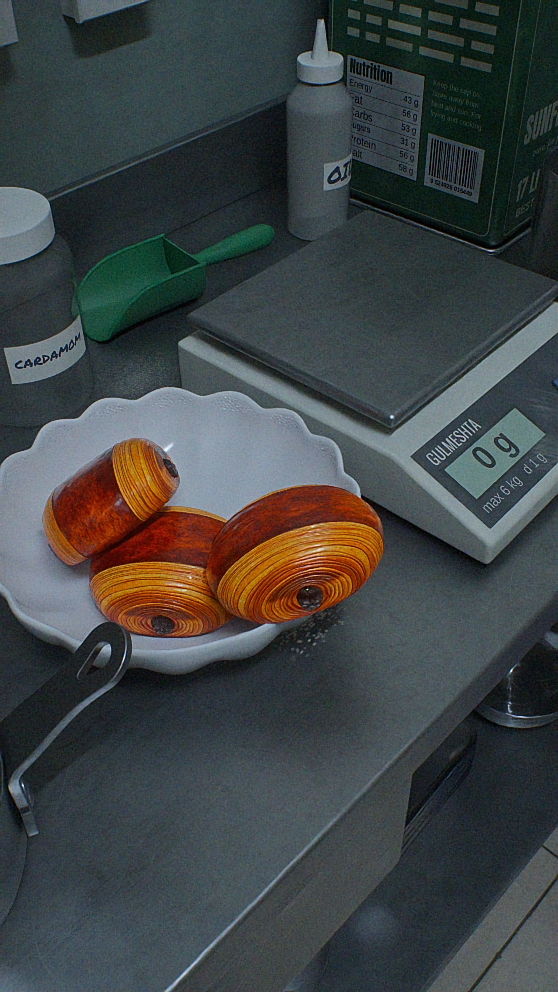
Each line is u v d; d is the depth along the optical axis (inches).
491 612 25.42
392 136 39.16
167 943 19.31
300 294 30.68
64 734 22.89
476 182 37.66
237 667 24.24
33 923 19.64
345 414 27.70
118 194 37.75
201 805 21.50
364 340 28.74
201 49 38.97
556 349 30.32
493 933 53.47
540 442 27.99
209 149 40.16
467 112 36.30
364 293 30.66
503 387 28.82
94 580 24.11
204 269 35.46
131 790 21.79
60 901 19.96
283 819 21.22
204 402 28.40
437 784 46.31
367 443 26.84
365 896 26.38
